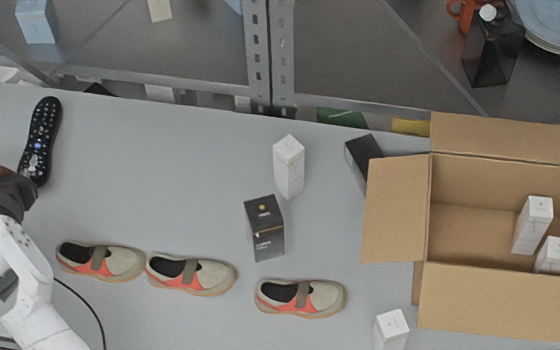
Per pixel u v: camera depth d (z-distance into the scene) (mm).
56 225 1426
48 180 1472
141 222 1432
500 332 1219
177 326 1335
